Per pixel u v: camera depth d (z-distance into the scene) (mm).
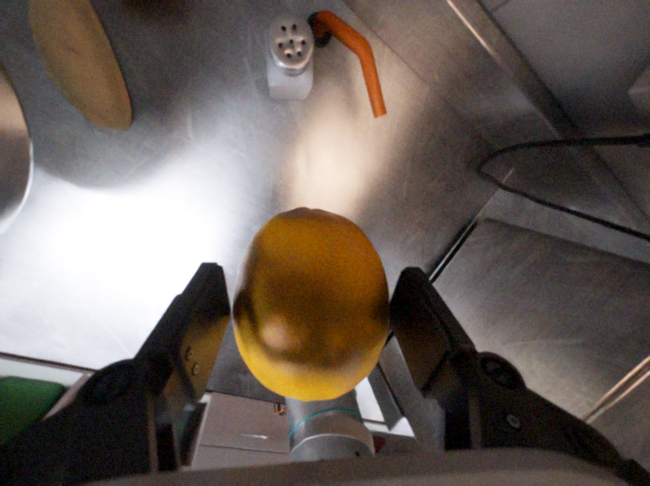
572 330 243
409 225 386
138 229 306
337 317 80
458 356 67
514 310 295
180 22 240
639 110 182
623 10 158
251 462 1249
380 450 2113
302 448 307
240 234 336
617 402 207
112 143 267
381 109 248
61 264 303
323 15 232
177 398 62
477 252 373
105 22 229
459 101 306
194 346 67
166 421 60
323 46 269
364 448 305
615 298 226
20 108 150
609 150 272
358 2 247
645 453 283
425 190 368
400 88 305
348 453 290
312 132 304
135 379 54
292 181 322
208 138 283
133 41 238
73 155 264
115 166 275
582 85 220
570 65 209
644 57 175
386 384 422
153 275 333
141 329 361
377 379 442
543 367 250
